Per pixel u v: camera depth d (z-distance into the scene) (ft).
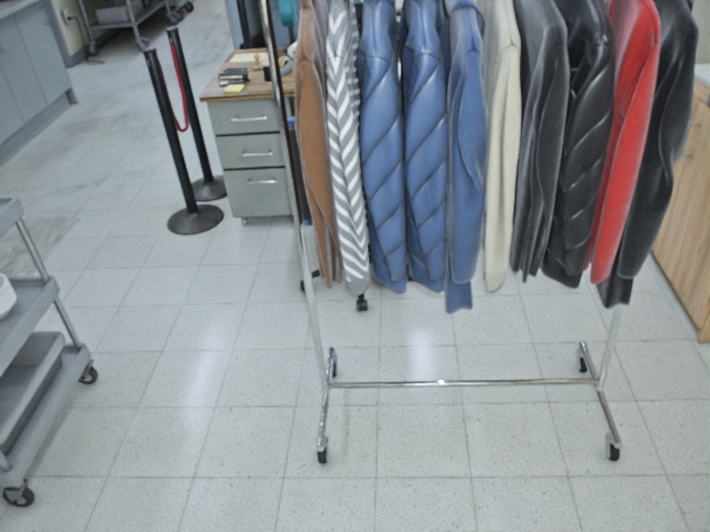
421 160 4.258
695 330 7.718
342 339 8.128
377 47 3.842
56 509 6.324
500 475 6.250
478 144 4.213
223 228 10.711
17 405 6.265
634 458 6.274
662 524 5.663
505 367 7.476
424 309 8.493
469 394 7.172
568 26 4.240
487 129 4.162
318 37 4.255
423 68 3.863
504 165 4.225
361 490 6.241
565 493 6.019
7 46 13.871
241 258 9.896
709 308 7.188
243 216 10.413
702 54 9.726
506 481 6.187
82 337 8.588
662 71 4.008
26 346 7.264
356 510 6.060
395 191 4.420
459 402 7.086
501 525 5.802
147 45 20.544
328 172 4.377
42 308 6.571
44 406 6.792
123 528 6.089
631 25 3.898
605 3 4.174
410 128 4.113
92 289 9.525
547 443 6.520
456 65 4.044
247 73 9.366
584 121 4.012
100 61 20.155
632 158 4.138
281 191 10.078
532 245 4.700
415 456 6.527
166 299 9.159
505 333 7.967
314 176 4.356
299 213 5.455
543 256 4.983
